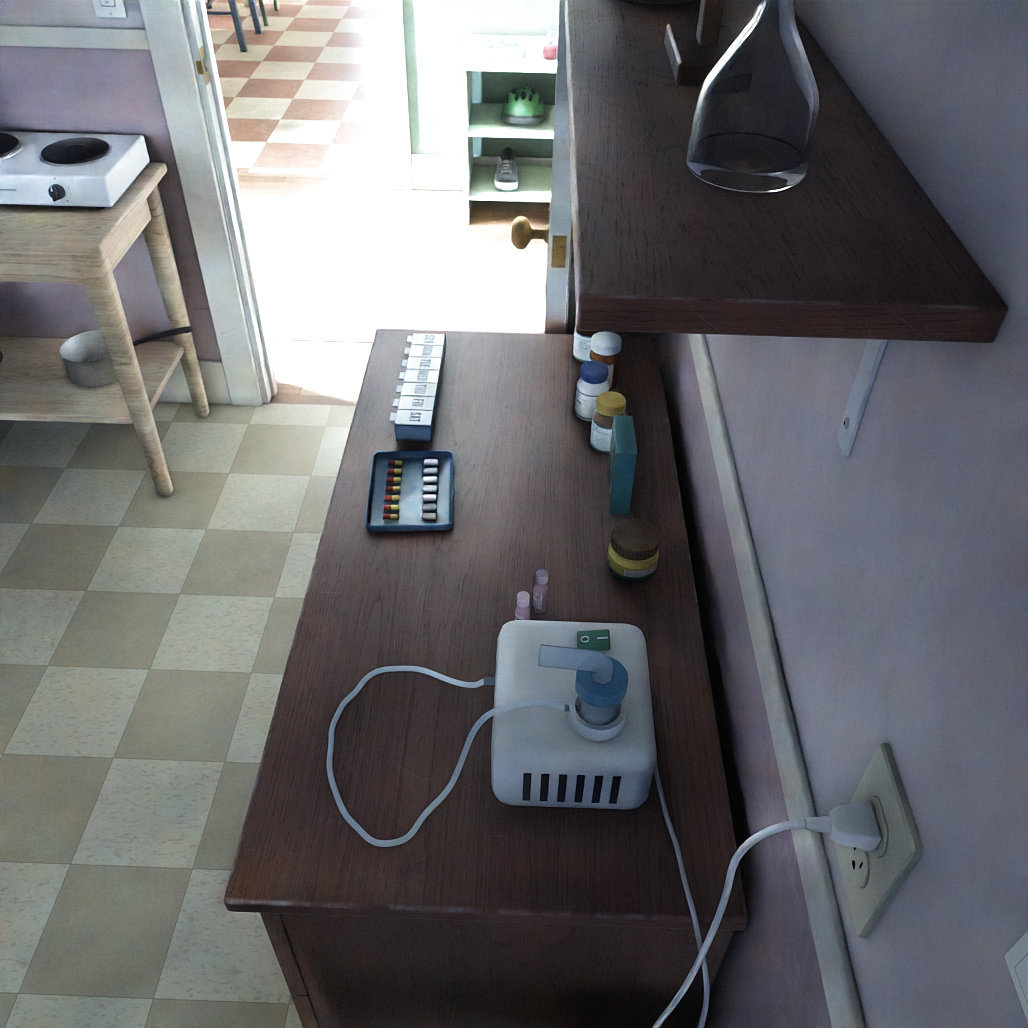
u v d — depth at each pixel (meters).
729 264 0.453
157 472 2.432
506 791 0.845
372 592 1.074
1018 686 0.409
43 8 2.087
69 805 1.809
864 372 0.598
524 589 1.082
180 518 2.424
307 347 3.047
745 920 0.799
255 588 2.244
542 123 3.576
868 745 0.581
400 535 1.146
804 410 0.738
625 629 0.915
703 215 0.494
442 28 3.569
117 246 2.138
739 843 0.903
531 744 0.816
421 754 0.914
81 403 2.372
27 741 1.915
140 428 2.331
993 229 0.445
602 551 1.131
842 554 0.639
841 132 0.588
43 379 2.449
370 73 5.137
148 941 1.618
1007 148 0.434
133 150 2.181
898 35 0.570
